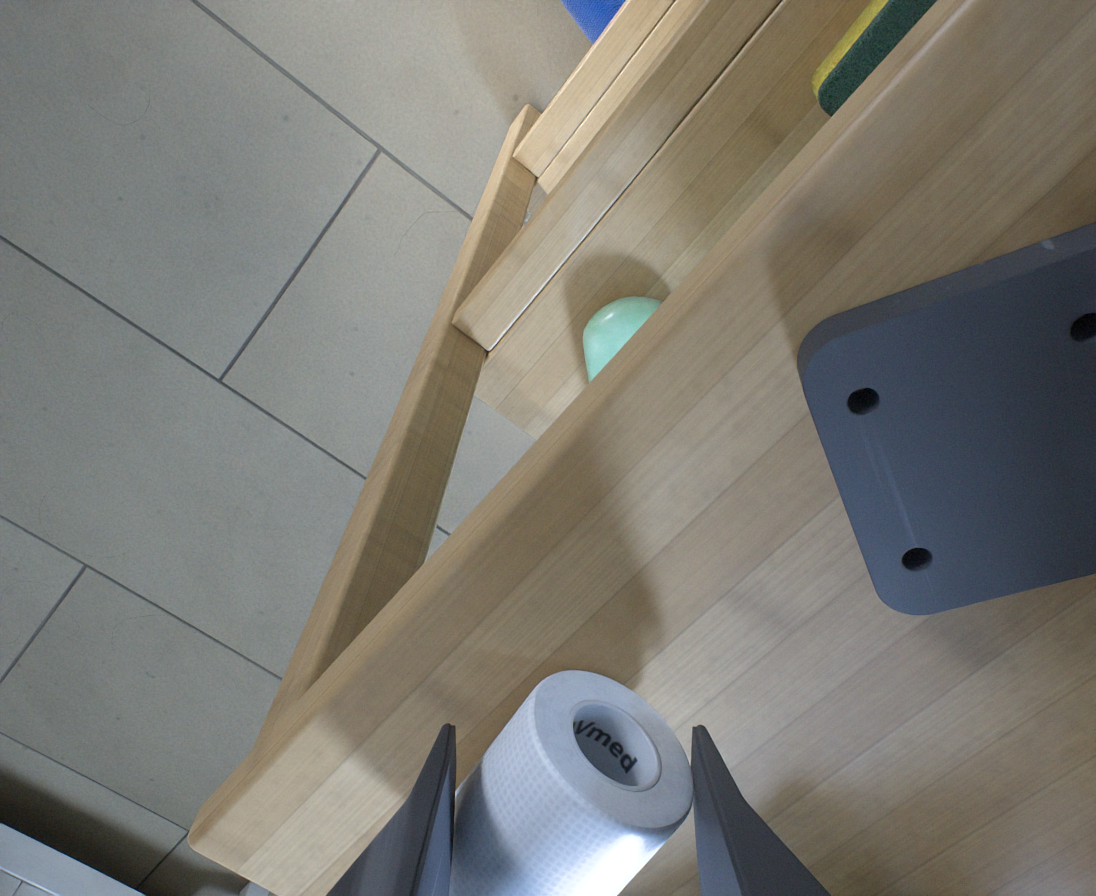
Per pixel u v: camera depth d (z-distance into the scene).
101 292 1.121
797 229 0.216
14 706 1.418
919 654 0.265
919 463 0.228
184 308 1.122
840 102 0.481
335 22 0.974
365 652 0.281
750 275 0.222
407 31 0.972
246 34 0.986
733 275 0.222
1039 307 0.210
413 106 1.003
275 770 0.303
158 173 1.055
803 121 0.517
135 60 1.006
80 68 1.014
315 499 1.225
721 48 0.504
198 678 1.372
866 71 0.474
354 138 1.022
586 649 0.273
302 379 1.151
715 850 0.240
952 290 0.212
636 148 0.529
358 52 0.984
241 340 1.134
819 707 0.276
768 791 0.292
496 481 1.194
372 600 0.391
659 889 0.314
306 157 1.034
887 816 0.292
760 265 0.220
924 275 0.219
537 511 0.254
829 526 0.249
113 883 1.431
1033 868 0.296
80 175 1.063
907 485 0.231
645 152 0.529
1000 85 0.201
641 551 0.257
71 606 1.330
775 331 0.227
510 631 0.272
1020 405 0.220
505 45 0.971
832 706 0.275
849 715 0.276
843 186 0.212
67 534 1.277
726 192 0.535
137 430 1.199
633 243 0.551
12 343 1.159
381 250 1.073
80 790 1.485
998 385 0.218
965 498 0.231
